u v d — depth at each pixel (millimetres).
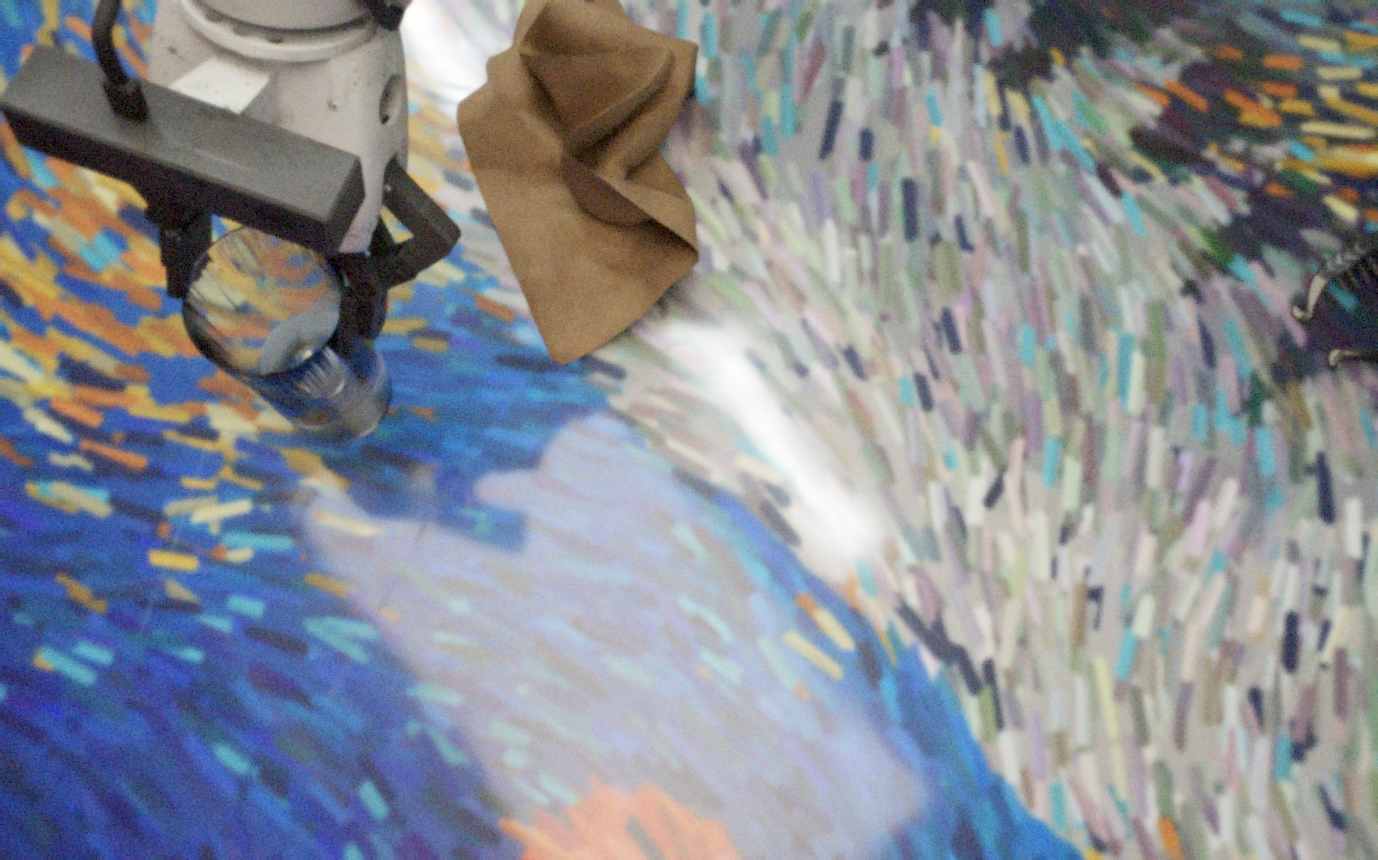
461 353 774
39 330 778
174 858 698
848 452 758
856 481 754
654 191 754
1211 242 794
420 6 837
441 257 598
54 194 802
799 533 746
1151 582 738
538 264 780
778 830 702
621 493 752
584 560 741
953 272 788
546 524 747
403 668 725
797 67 826
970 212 799
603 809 705
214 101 502
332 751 713
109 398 767
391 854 699
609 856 699
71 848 699
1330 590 737
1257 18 835
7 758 712
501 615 733
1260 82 823
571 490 752
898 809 705
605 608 734
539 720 718
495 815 704
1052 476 755
